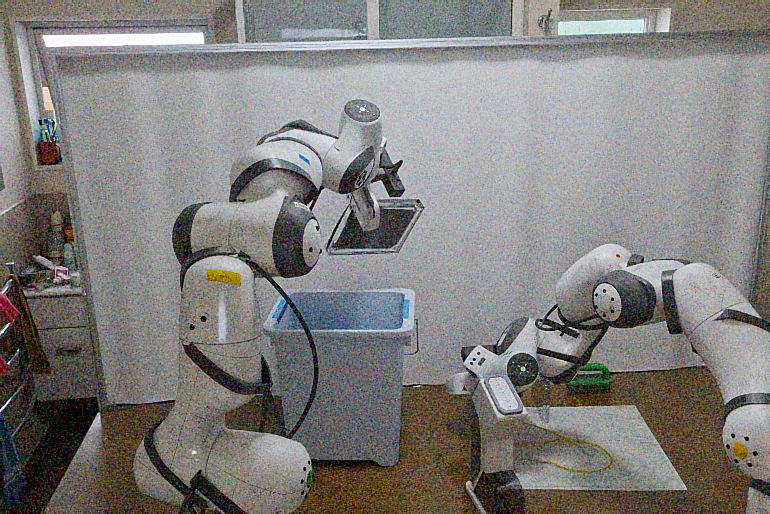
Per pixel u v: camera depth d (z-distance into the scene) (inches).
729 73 75.45
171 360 78.84
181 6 126.03
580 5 133.23
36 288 117.85
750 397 43.26
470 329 80.87
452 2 130.38
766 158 77.77
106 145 71.71
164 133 72.03
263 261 40.71
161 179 73.30
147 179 72.94
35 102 131.20
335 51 71.22
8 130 122.72
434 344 80.80
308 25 128.89
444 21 131.20
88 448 71.11
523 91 73.77
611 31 141.15
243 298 38.87
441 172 75.48
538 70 73.52
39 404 129.84
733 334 45.74
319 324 72.72
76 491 64.46
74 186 71.26
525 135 75.07
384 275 77.88
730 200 79.73
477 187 76.32
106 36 132.15
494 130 74.86
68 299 119.07
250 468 39.09
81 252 73.12
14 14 123.65
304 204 43.46
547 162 76.52
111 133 71.40
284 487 38.90
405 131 73.91
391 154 74.28
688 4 135.30
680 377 82.57
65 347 121.30
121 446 71.29
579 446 68.98
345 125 55.05
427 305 79.55
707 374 83.15
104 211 73.59
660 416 74.47
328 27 129.35
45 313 119.31
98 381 77.34
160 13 125.99
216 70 70.74
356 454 66.66
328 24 129.21
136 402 79.44
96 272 75.37
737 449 42.42
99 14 125.02
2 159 119.59
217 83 71.10
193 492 39.10
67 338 120.90
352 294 71.88
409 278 78.56
